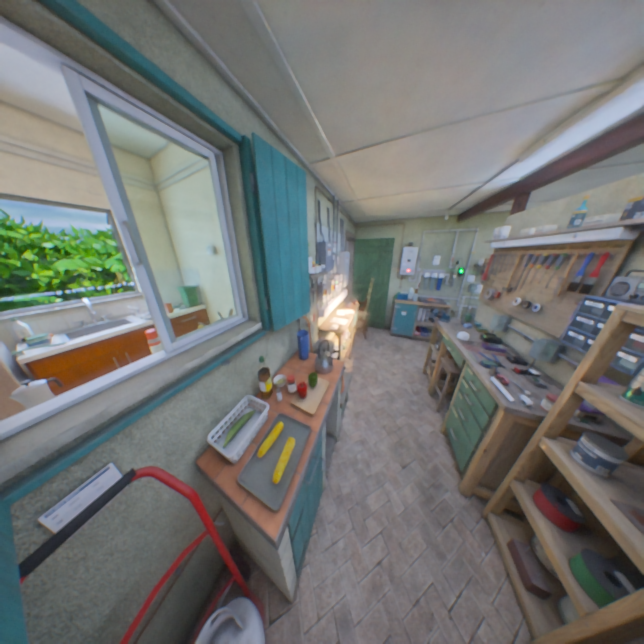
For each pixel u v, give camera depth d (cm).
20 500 34.9
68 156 142.8
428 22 51.7
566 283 107.3
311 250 171.4
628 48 55.8
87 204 157.6
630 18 48.5
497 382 107.3
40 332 141.2
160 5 45.6
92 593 46.8
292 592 85.3
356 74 67.9
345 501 127.8
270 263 93.4
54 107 122.6
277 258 97.8
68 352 129.7
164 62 49.2
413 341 366.5
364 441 170.5
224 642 62.1
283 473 70.1
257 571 98.1
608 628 53.0
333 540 109.5
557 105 79.4
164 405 60.9
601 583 58.5
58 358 125.4
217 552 93.2
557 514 77.8
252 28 52.8
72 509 41.7
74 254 341.1
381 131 100.8
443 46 57.9
